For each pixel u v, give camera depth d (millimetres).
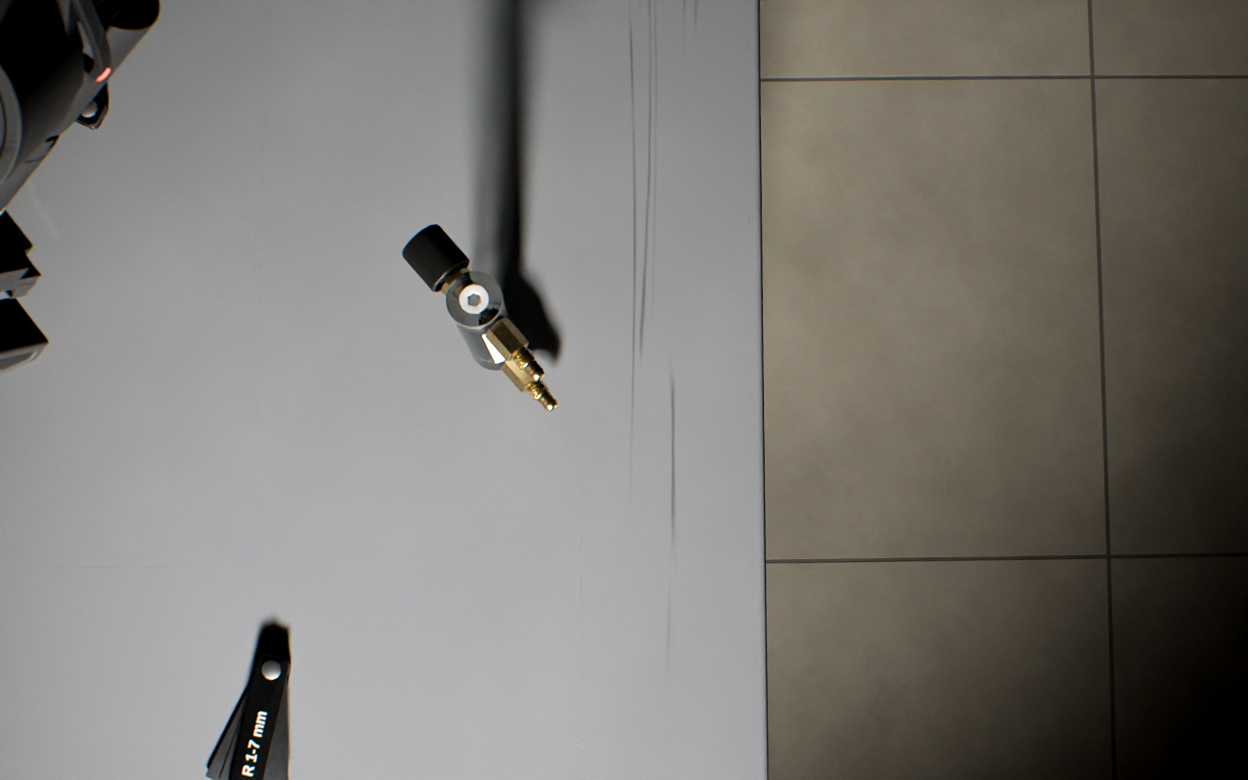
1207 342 1979
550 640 1202
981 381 1974
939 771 1934
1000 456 1966
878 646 1946
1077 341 1978
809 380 1973
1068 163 1997
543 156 1234
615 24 1243
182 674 1199
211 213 1229
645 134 1235
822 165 1996
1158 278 1985
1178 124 2002
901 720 1939
